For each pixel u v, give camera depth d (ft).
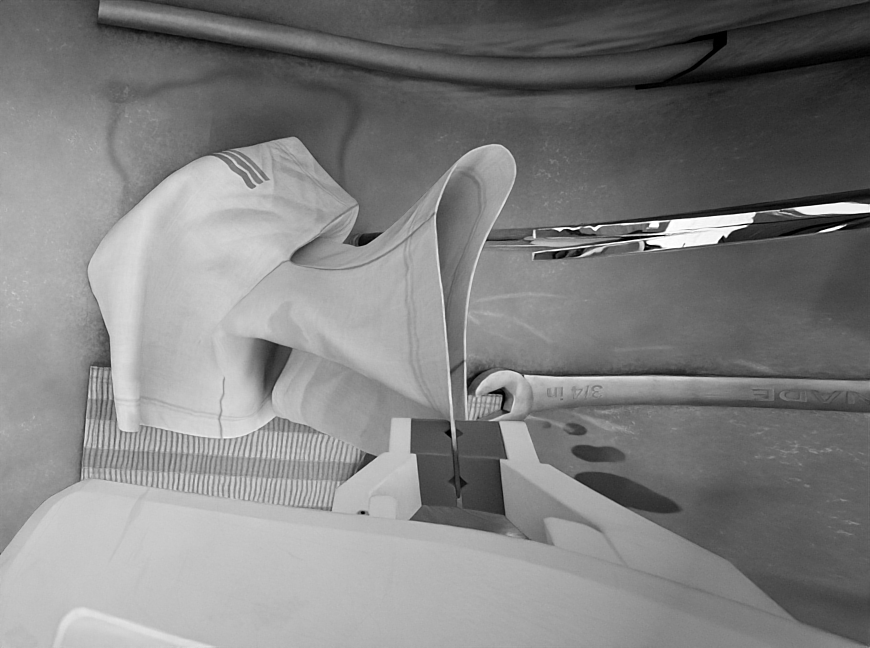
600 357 1.151
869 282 1.148
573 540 0.317
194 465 1.103
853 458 1.191
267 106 1.031
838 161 1.117
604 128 1.085
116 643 0.328
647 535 0.317
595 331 1.143
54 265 1.042
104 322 1.064
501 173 0.619
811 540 1.210
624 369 1.157
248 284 0.922
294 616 0.297
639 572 0.282
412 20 1.029
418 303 0.542
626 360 1.155
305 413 0.805
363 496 0.389
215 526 0.379
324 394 0.754
